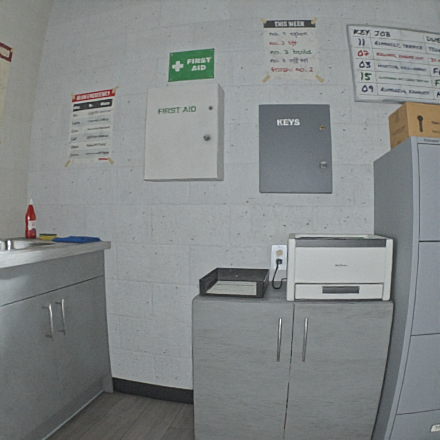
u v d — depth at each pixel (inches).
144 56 74.85
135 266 75.06
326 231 67.61
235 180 70.98
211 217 71.90
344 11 66.25
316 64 67.68
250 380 52.05
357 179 66.41
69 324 61.25
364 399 48.51
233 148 71.05
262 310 51.75
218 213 71.63
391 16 64.16
